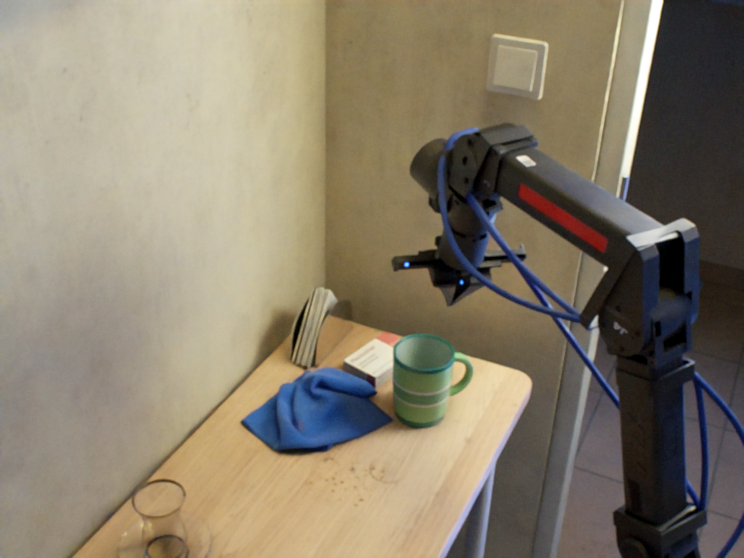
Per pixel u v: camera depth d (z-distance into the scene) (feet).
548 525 5.640
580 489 7.537
